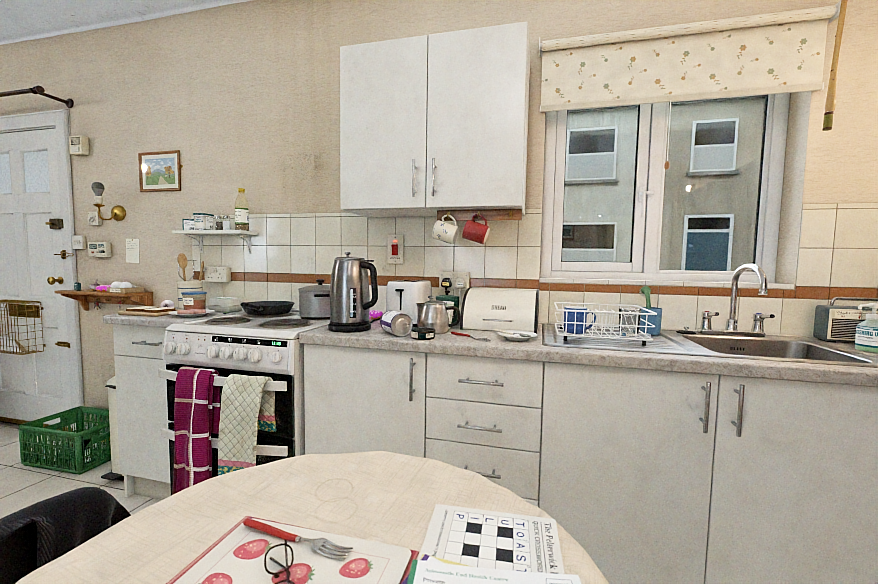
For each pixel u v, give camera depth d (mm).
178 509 650
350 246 2016
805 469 1095
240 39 2101
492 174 1525
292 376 1447
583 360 1202
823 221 1510
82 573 517
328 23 1969
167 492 1914
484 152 1527
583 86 1678
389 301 1633
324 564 530
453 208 1605
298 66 2027
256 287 2175
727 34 1536
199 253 2256
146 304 2335
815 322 1503
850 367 1071
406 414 1386
